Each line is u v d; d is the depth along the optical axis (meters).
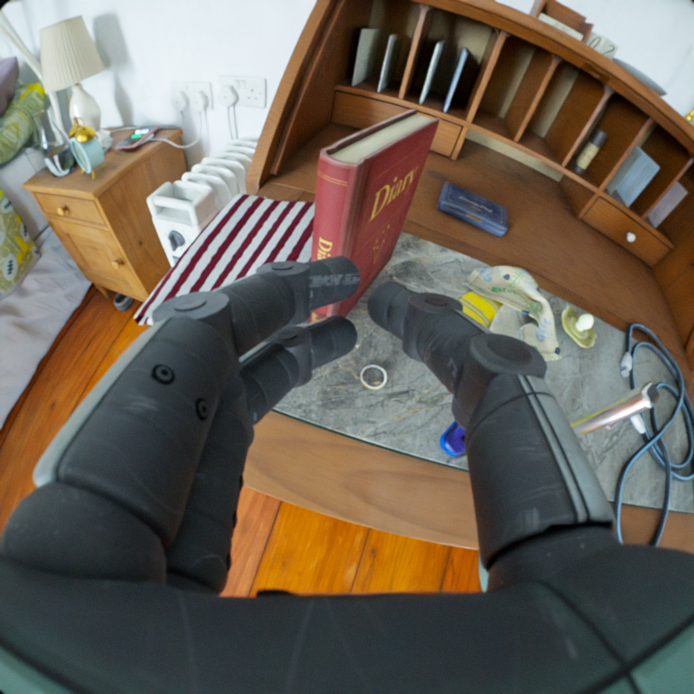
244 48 0.493
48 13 0.302
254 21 0.432
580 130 0.344
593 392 0.264
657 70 0.262
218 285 0.246
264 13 0.414
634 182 0.387
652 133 0.351
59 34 0.291
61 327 0.949
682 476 0.221
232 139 0.709
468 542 0.186
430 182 0.407
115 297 1.014
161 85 0.587
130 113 0.671
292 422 0.212
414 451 0.211
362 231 0.168
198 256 0.264
